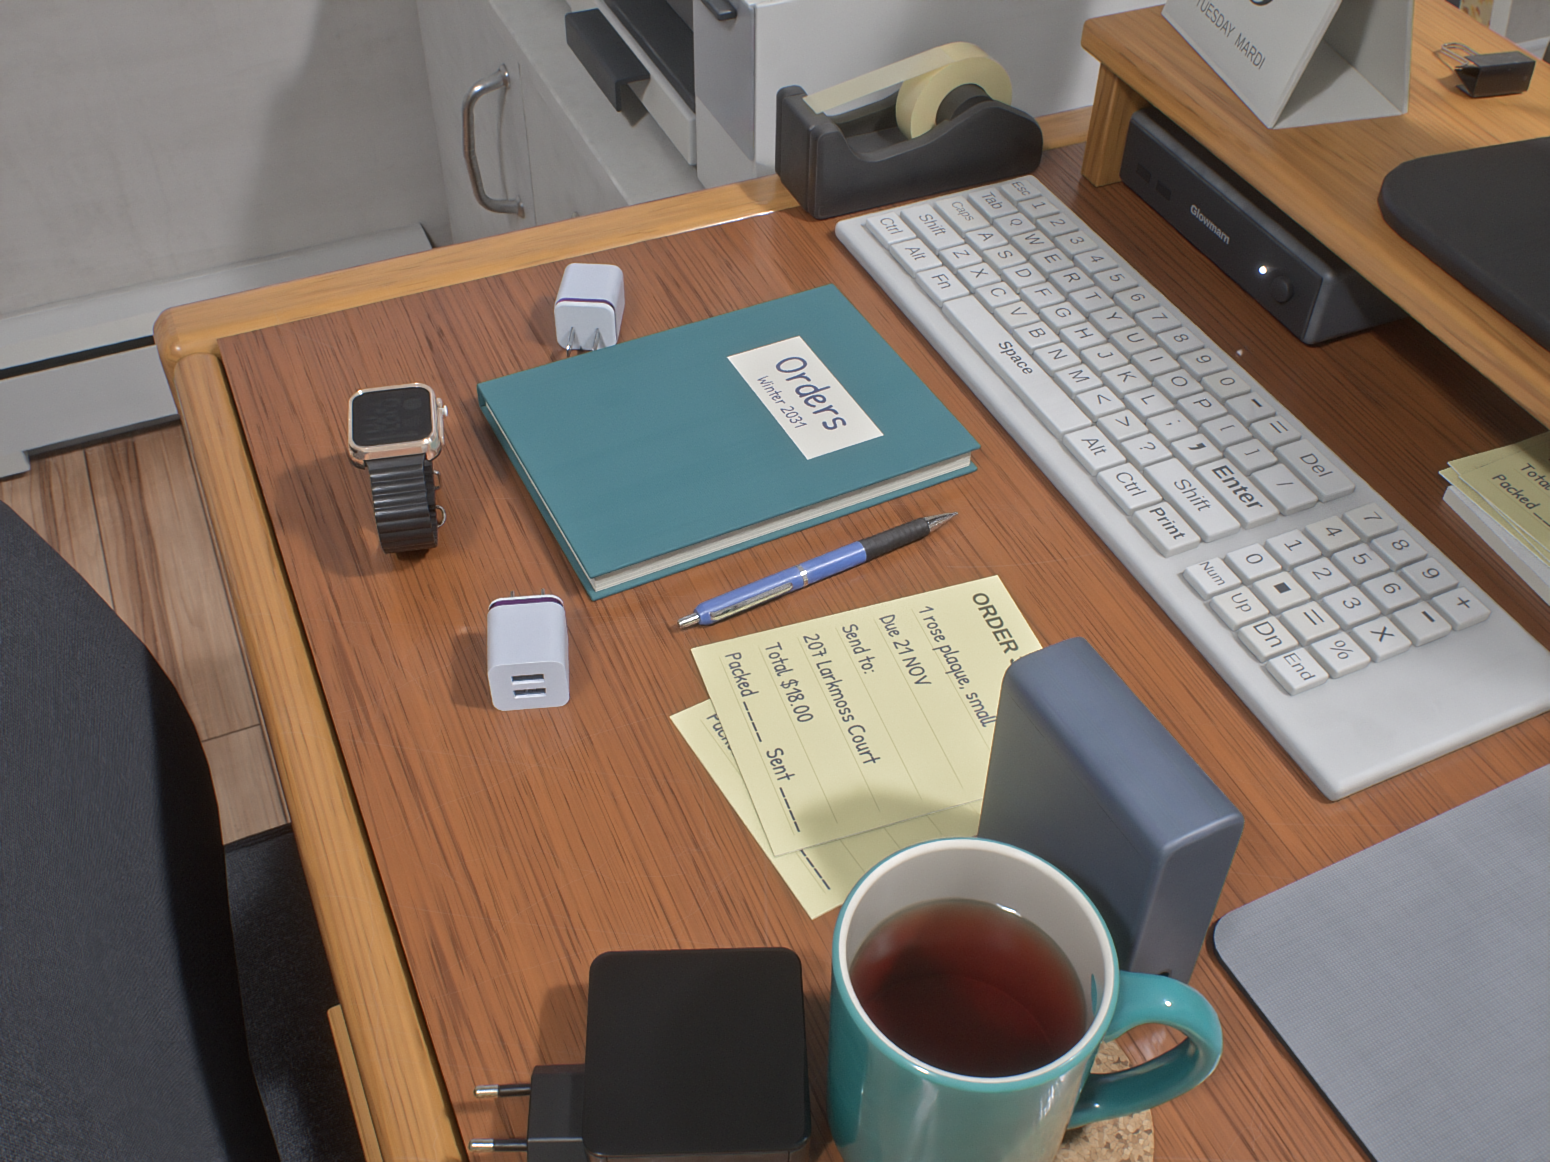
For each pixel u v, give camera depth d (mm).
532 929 543
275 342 781
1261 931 542
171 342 782
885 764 595
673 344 758
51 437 1763
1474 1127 491
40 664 639
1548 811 580
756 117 905
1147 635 647
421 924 543
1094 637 645
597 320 765
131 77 1600
